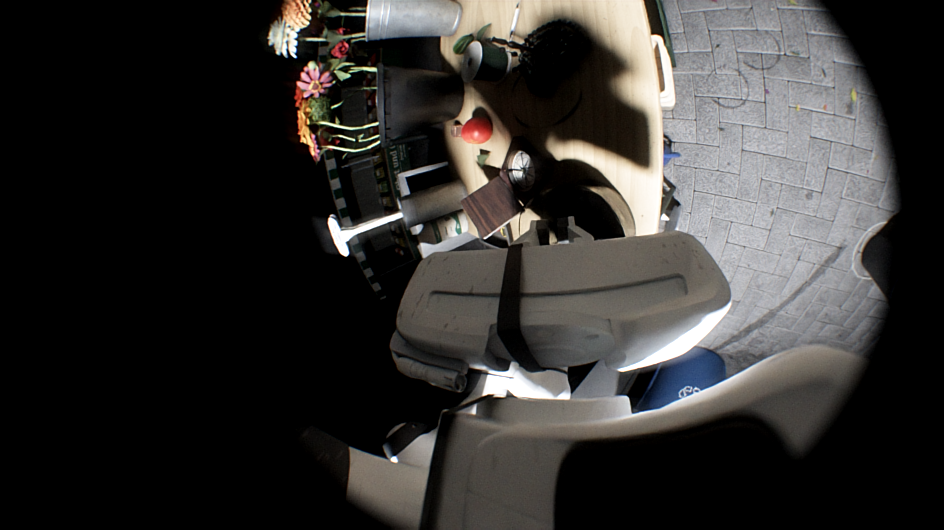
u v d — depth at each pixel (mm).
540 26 199
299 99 116
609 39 157
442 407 2804
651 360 76
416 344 69
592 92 205
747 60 333
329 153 1979
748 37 278
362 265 2913
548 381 317
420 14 214
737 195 586
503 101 309
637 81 165
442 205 468
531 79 253
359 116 3843
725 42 354
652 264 96
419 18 221
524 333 65
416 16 212
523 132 305
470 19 276
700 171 678
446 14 257
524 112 287
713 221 699
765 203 494
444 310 86
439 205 461
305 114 115
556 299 90
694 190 730
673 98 482
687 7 364
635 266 97
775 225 475
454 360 71
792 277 430
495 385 317
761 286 562
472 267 110
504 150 353
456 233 568
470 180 486
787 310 452
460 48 293
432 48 1869
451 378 62
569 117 241
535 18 195
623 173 223
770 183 456
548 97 248
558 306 86
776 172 423
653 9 451
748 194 545
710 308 57
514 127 314
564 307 85
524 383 311
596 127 223
